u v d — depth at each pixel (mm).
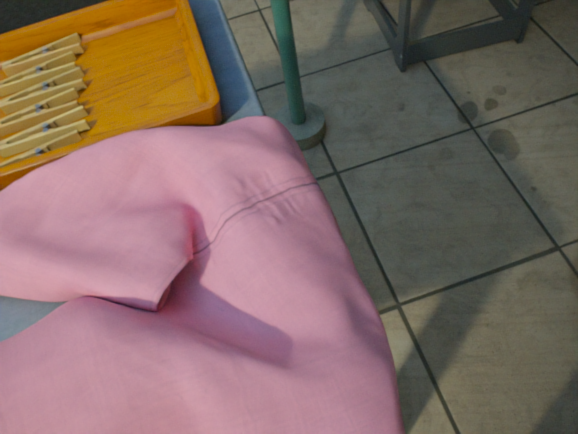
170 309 292
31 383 228
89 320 247
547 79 1430
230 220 310
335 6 1745
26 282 294
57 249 296
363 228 1237
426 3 1691
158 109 395
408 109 1433
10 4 1681
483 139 1340
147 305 274
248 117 371
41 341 246
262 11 1783
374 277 1159
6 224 312
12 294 307
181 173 335
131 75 423
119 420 229
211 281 303
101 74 429
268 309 287
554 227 1168
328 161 1367
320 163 1367
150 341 242
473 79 1466
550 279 1101
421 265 1159
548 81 1425
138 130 344
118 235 302
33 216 317
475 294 1105
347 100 1483
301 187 341
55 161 335
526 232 1172
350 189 1305
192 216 329
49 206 323
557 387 976
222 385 239
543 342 1028
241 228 305
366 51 1593
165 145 334
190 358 242
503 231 1181
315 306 284
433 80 1484
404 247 1191
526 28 1473
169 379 237
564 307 1062
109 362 232
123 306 273
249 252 297
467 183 1268
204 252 318
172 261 289
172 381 238
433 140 1362
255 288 291
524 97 1403
